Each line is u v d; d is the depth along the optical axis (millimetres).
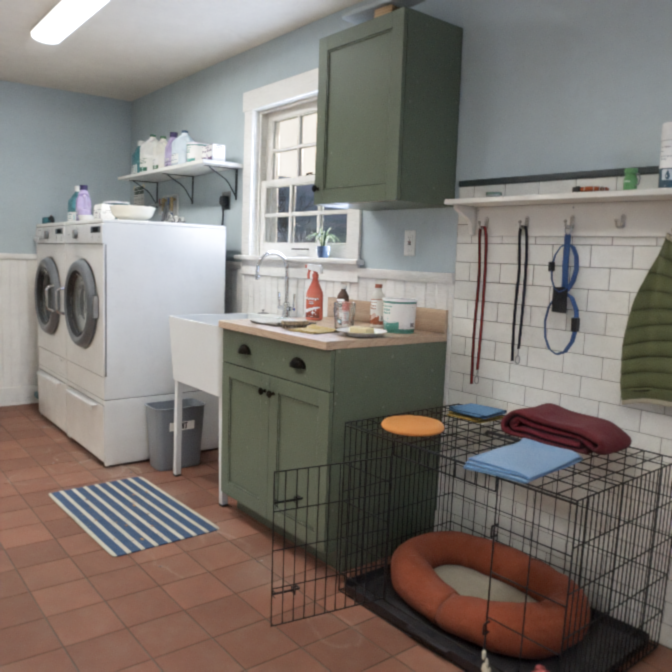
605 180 2169
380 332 2552
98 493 3234
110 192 5289
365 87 2600
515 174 2450
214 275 3915
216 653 1971
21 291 4950
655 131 2026
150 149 4627
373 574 2467
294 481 2606
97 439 3683
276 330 2639
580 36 2207
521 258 2448
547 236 2348
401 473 2675
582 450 2007
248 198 3907
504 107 2472
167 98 4768
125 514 2990
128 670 1864
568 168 2275
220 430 3124
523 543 2459
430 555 2405
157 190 4952
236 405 2938
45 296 4080
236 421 2945
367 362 2486
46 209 4994
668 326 1970
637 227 2072
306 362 2491
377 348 2509
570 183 2272
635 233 2078
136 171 4772
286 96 3547
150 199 5076
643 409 2104
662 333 1979
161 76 4520
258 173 3894
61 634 2024
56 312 4136
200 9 3236
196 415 3697
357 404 2479
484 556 2386
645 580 1925
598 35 2155
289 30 3514
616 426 2100
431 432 2152
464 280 2671
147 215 3725
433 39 2506
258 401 2789
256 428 2813
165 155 4397
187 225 3768
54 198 5021
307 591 2376
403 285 2946
